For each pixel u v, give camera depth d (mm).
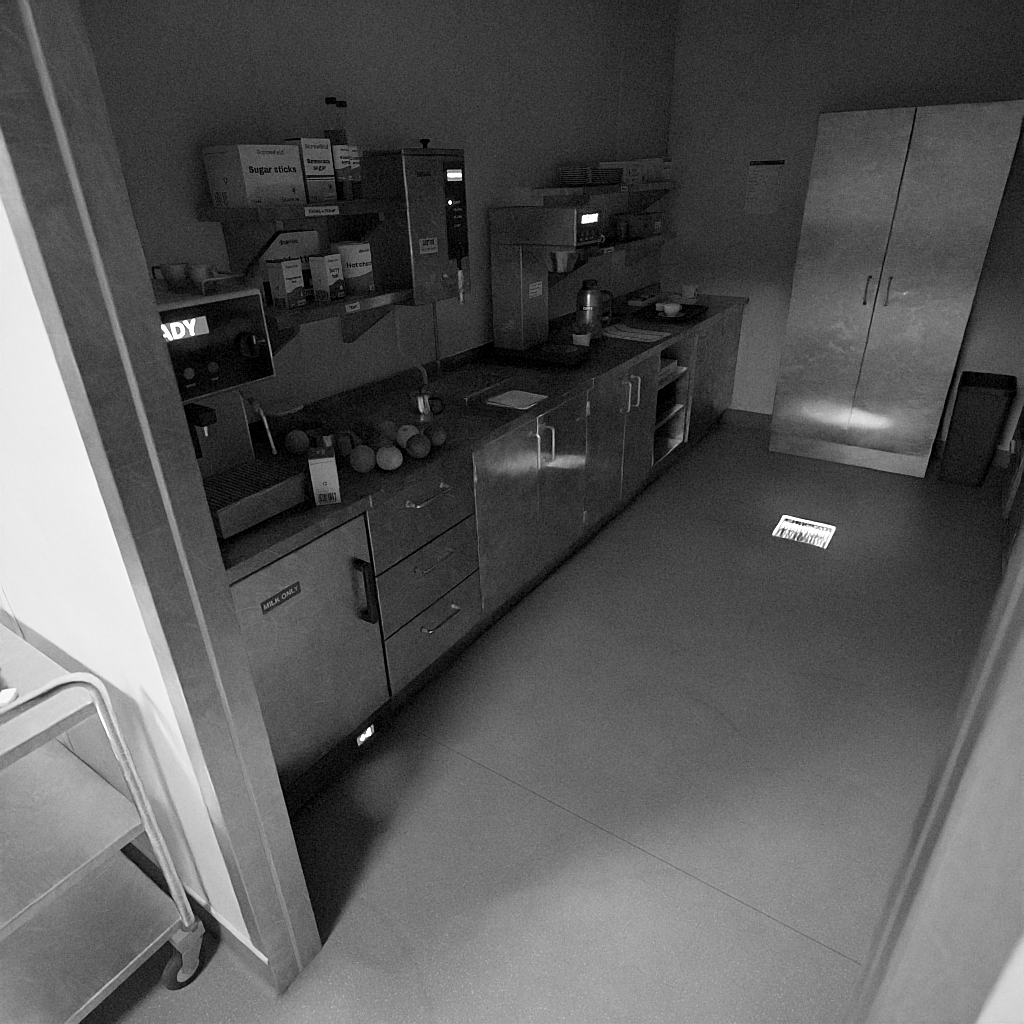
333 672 1889
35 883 1230
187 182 1849
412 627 2161
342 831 1905
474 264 2978
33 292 851
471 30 2625
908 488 3817
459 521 2245
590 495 3093
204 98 1835
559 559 3147
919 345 3626
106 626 1209
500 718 2285
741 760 2095
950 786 452
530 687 2419
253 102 1953
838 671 2451
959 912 449
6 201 799
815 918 1648
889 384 3781
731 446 4469
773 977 1531
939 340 3567
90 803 1387
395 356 2694
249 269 1992
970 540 3274
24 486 1163
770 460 4237
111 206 855
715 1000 1492
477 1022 1466
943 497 3702
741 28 3890
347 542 1814
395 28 2317
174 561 1046
